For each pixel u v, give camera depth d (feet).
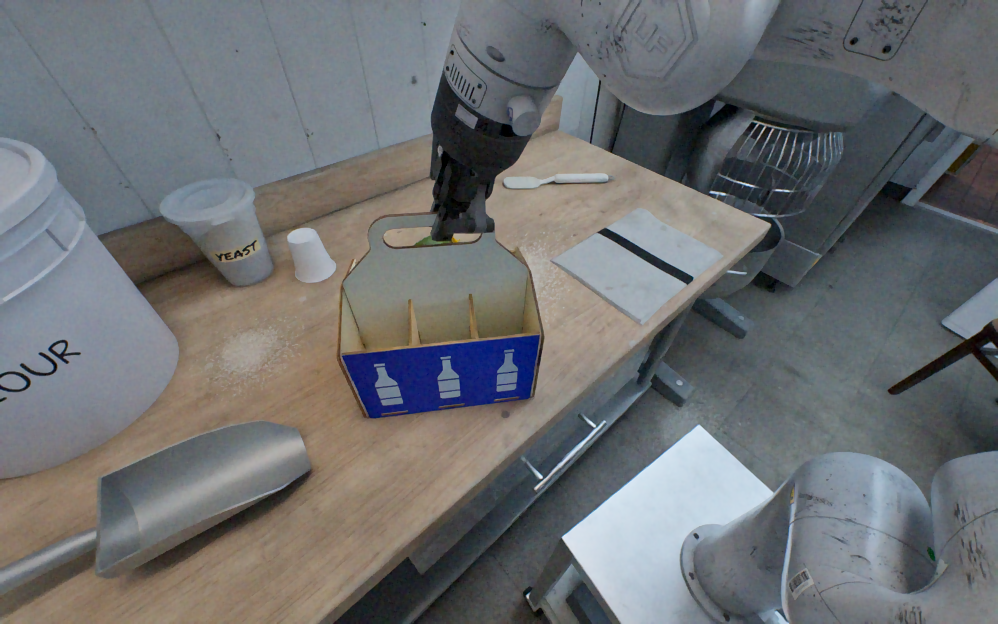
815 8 0.688
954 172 9.628
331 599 1.242
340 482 1.488
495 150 0.900
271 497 1.444
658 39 0.520
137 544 1.309
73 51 1.625
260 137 2.248
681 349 5.677
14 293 1.157
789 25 0.722
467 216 1.056
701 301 6.022
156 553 1.198
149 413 1.655
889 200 8.800
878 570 0.947
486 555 3.831
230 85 2.027
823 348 5.774
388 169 2.817
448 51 0.805
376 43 2.378
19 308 1.183
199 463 1.451
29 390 1.281
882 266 7.156
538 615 3.391
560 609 2.979
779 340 5.854
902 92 0.648
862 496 1.076
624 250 2.516
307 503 1.433
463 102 0.817
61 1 1.536
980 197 9.031
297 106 2.285
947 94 0.573
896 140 4.558
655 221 2.746
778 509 1.326
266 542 1.344
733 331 5.854
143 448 1.553
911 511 1.039
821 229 5.528
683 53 0.517
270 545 1.339
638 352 2.329
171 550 1.320
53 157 1.754
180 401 1.698
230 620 1.199
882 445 4.752
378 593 2.999
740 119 3.484
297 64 2.170
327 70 2.284
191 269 2.277
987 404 5.199
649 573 1.800
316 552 1.329
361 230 2.589
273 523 1.385
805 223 5.639
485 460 1.563
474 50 0.733
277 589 1.256
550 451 2.238
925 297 6.613
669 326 3.628
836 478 1.144
